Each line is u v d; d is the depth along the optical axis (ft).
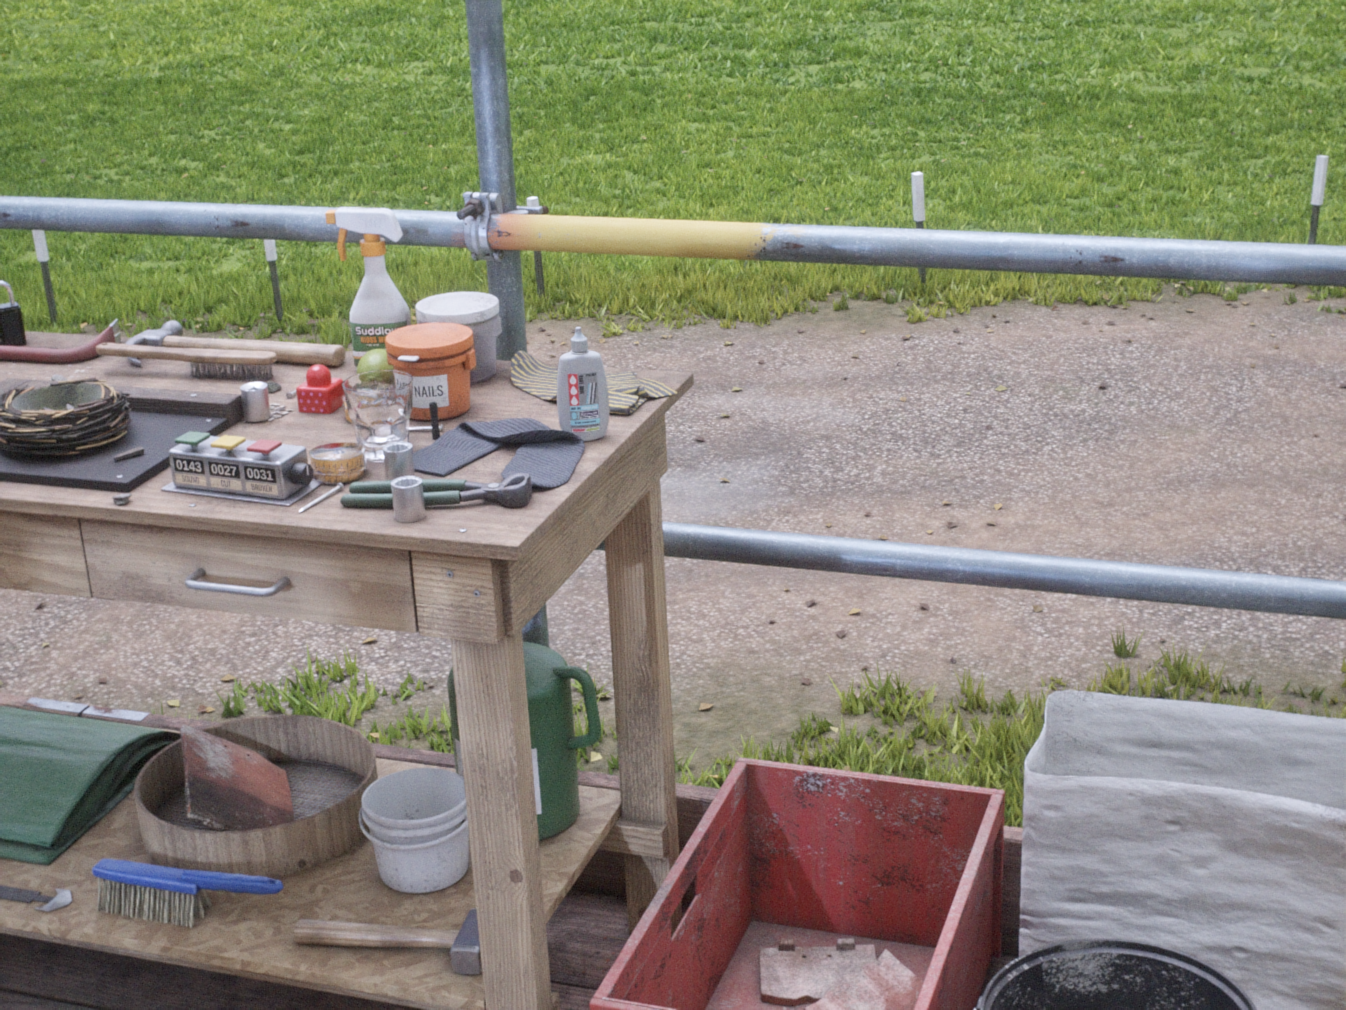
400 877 8.583
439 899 8.572
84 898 8.697
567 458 7.614
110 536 7.499
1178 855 7.859
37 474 7.637
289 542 7.238
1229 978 7.539
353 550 7.159
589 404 7.765
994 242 7.978
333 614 7.295
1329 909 7.676
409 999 7.997
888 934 9.264
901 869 9.107
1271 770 8.363
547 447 7.723
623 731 9.075
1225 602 8.209
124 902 8.618
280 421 8.221
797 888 9.333
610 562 8.763
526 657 8.828
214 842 8.704
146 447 7.868
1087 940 7.820
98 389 8.036
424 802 8.900
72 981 9.355
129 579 7.547
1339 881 7.613
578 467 7.561
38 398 8.050
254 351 8.764
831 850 9.192
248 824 8.870
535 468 7.528
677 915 9.459
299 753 9.762
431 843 8.459
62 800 9.188
